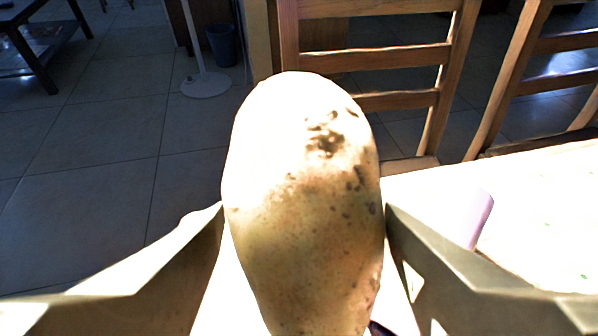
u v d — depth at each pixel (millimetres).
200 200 1305
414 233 97
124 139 1590
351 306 106
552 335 51
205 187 1358
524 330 57
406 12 632
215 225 111
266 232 101
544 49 747
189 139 1593
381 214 115
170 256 84
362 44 2442
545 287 288
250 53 1657
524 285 72
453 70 722
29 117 1722
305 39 1696
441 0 629
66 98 1862
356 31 2631
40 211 1260
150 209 1270
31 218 1235
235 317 269
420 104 776
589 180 387
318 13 604
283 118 103
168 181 1382
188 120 1710
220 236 118
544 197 366
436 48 691
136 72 2097
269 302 108
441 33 2610
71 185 1362
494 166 404
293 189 98
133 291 70
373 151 113
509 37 2557
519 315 58
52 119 1710
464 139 1605
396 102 760
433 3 630
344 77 2063
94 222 1223
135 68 2138
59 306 51
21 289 1030
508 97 798
